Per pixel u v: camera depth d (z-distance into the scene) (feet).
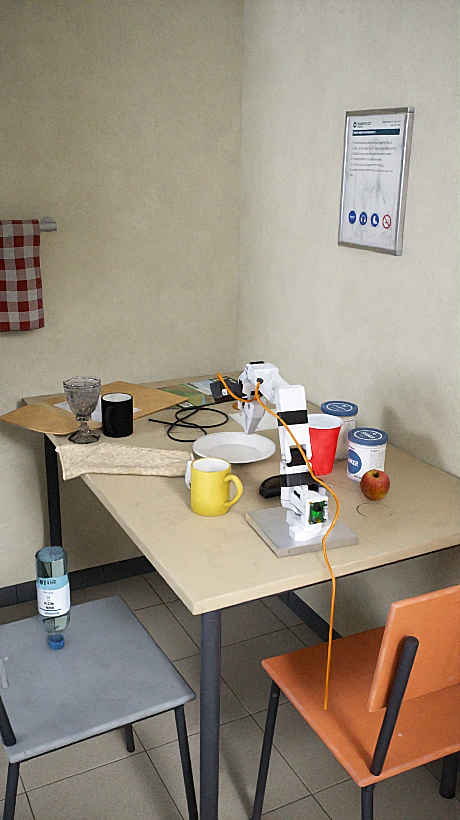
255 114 7.623
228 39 7.582
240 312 8.454
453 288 5.506
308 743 6.434
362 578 7.015
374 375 6.461
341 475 5.674
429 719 4.591
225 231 8.172
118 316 7.905
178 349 8.327
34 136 7.028
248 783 6.014
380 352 6.348
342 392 6.911
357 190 6.274
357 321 6.574
